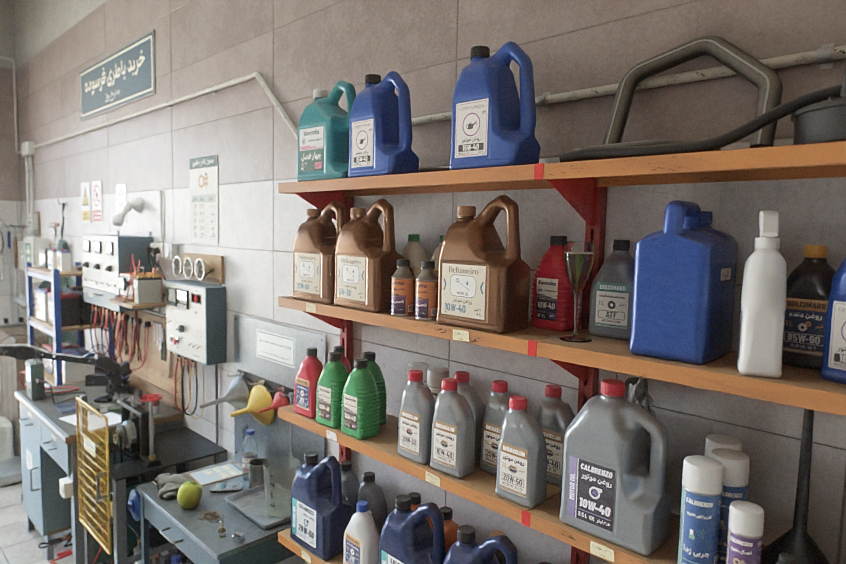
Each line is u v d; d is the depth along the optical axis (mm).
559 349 1205
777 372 949
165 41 3088
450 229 1423
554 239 1389
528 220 1554
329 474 1938
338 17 2072
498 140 1308
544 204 1518
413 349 1883
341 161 1768
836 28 1070
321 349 2217
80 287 4118
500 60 1340
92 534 2650
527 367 1579
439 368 1711
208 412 2938
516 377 1605
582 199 1343
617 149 1111
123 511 2482
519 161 1303
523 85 1301
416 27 1808
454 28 1702
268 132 2427
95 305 3623
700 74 1213
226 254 2730
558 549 1537
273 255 2447
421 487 1887
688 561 1046
